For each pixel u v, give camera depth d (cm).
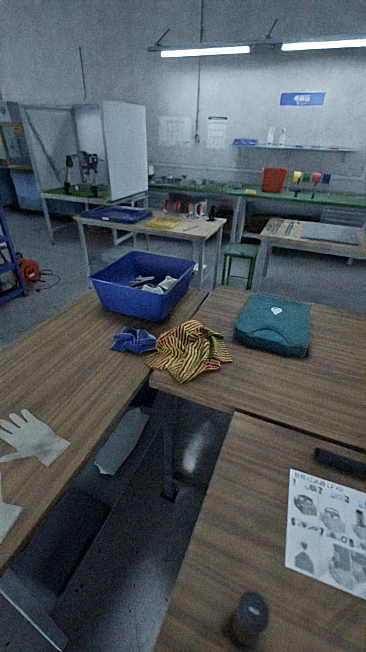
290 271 391.3
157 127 491.3
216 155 478.0
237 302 143.8
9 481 74.3
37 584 99.0
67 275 364.9
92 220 283.8
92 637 107.3
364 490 69.6
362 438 81.4
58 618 111.2
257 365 105.6
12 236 485.9
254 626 42.9
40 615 83.7
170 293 133.0
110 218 278.9
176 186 455.0
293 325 117.4
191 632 49.3
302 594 53.7
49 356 114.7
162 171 525.1
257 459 75.5
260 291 301.2
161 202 472.6
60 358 113.9
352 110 387.7
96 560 126.4
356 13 344.1
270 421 87.0
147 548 130.4
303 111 407.6
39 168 408.9
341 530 62.4
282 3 363.3
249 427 83.5
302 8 358.8
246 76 412.4
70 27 466.6
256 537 61.0
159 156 513.9
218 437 178.1
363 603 52.8
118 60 463.8
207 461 165.1
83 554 106.1
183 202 522.2
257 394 94.0
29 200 589.4
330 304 281.9
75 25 462.5
